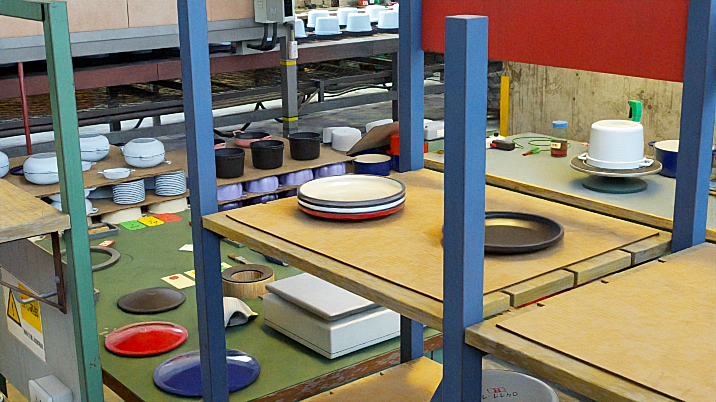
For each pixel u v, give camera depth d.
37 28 6.357
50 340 1.712
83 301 1.546
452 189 1.121
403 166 1.912
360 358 2.273
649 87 4.157
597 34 1.525
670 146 3.980
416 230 1.509
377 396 1.841
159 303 2.584
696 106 1.378
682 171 1.415
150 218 3.411
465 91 1.076
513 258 1.374
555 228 1.469
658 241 1.447
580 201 3.579
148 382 2.172
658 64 1.447
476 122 1.096
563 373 1.038
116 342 2.348
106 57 7.679
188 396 2.103
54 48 1.436
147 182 5.727
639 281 1.276
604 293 1.237
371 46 8.564
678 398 0.961
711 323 1.139
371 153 7.183
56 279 1.573
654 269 1.319
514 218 1.526
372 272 1.328
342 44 8.363
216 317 1.683
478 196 1.122
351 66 12.393
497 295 1.248
